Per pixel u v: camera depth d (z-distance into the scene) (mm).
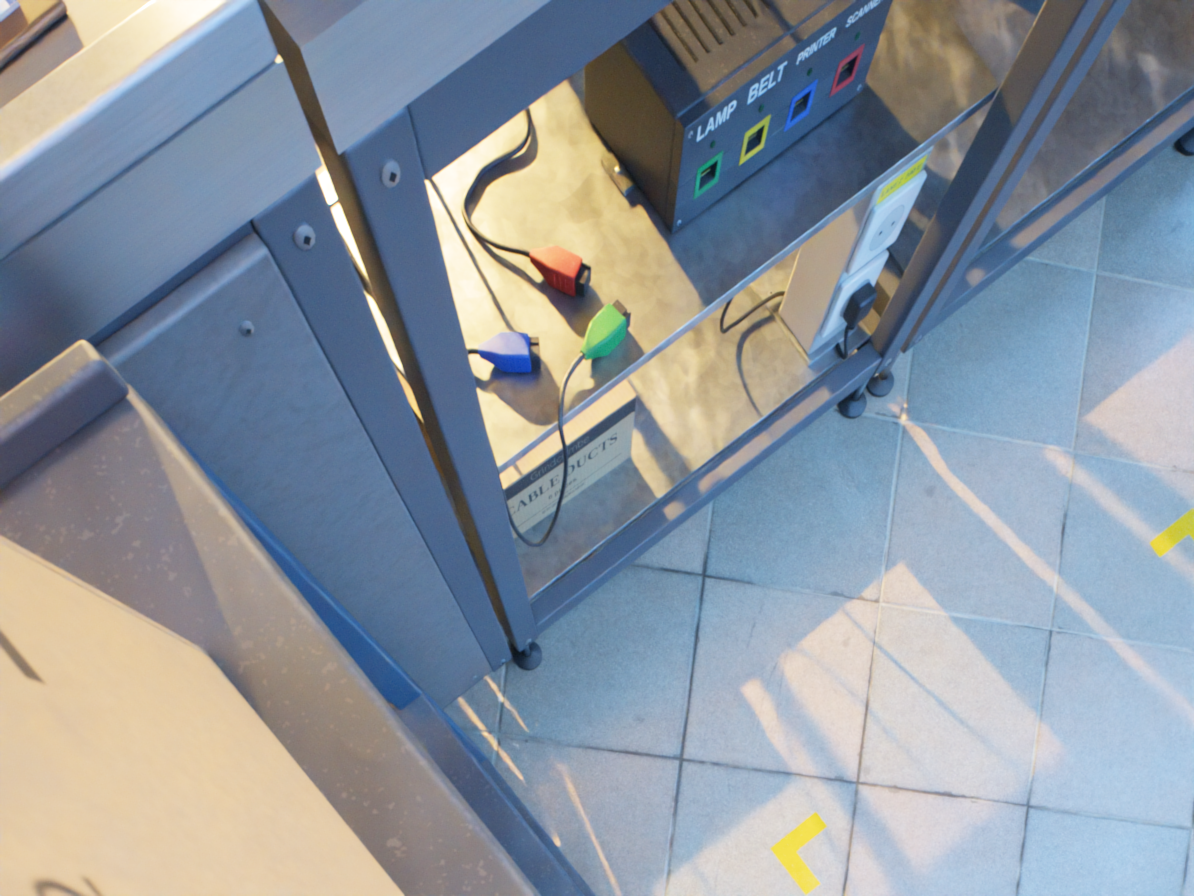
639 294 664
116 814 120
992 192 809
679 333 673
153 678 180
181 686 194
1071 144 1019
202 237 299
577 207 658
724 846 1155
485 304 654
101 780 124
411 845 248
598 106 633
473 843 250
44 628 145
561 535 979
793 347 996
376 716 246
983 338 1167
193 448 370
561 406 653
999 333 1169
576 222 659
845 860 1171
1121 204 1179
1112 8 631
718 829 1154
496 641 924
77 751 123
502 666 1123
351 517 503
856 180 677
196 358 331
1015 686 1185
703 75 569
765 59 572
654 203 655
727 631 1147
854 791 1170
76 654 150
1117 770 1201
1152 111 1026
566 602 990
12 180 245
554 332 659
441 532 616
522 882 252
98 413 235
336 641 254
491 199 652
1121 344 1185
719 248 669
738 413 993
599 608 1132
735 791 1155
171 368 327
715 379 989
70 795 112
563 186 657
